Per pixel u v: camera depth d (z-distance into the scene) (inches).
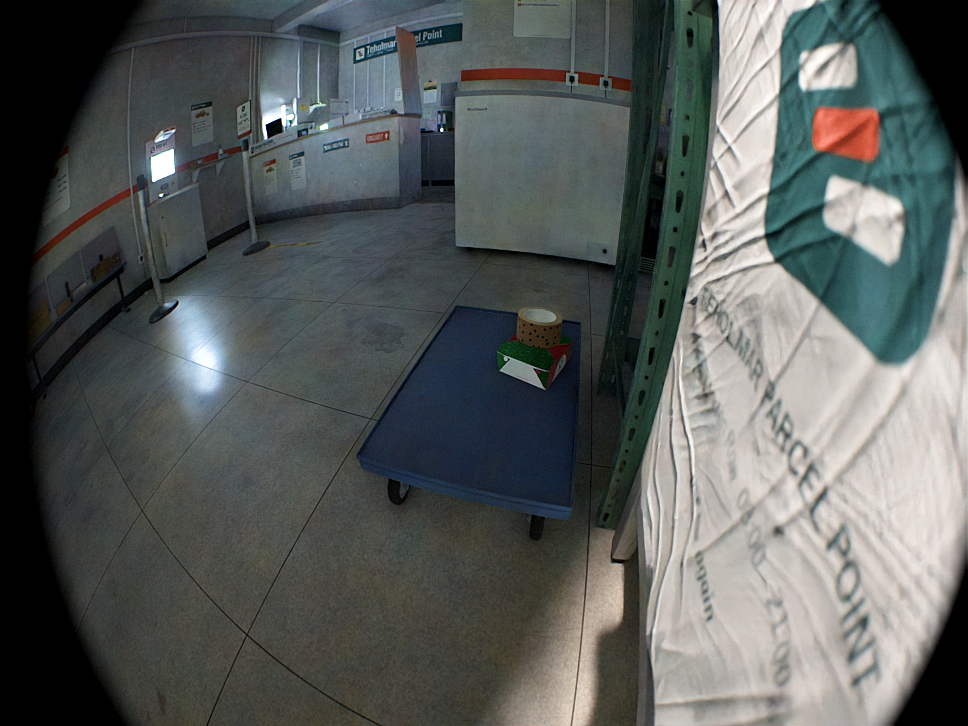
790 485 3.07
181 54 55.63
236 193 125.89
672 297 16.41
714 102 9.86
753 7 2.93
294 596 18.99
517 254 79.60
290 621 17.40
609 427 35.16
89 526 12.87
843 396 2.30
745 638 3.17
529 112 60.53
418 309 55.26
